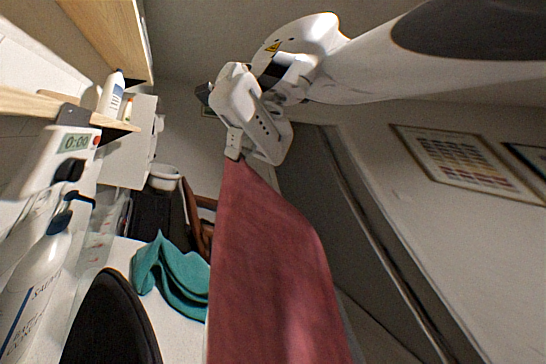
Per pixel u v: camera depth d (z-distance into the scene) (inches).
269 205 6.57
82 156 7.03
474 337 61.34
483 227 69.17
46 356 13.75
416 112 82.01
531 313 63.89
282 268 6.08
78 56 17.25
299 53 8.54
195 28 49.13
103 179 27.12
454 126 79.87
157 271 18.52
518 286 65.33
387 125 80.09
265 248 6.15
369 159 75.10
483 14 6.05
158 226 50.40
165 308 16.33
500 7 5.91
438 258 66.03
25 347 11.94
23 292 11.59
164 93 90.68
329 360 5.73
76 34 16.65
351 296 78.53
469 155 75.94
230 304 5.41
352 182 74.74
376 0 40.39
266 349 5.21
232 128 7.97
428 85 7.39
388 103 83.68
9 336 11.29
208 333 5.68
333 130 80.39
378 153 75.97
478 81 6.99
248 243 6.05
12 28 11.11
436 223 68.86
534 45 5.95
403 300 68.00
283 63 8.05
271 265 6.03
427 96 80.52
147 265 17.50
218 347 5.28
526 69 6.44
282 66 8.00
